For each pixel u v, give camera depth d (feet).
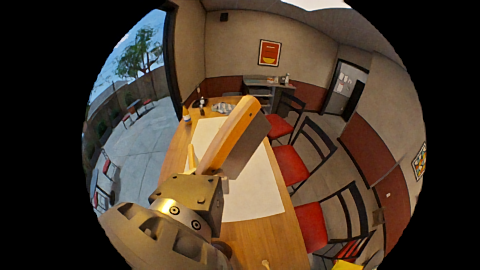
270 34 4.471
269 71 6.923
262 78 7.261
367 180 4.586
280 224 1.026
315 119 9.777
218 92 7.521
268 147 1.845
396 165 2.056
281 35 4.533
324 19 1.663
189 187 0.287
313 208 1.957
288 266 0.623
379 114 3.273
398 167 2.034
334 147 1.874
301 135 7.667
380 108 3.056
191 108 2.671
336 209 3.909
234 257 0.713
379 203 3.199
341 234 2.860
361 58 3.021
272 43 5.066
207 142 1.811
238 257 0.718
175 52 1.774
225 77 6.717
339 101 9.930
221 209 0.335
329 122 9.891
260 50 5.468
